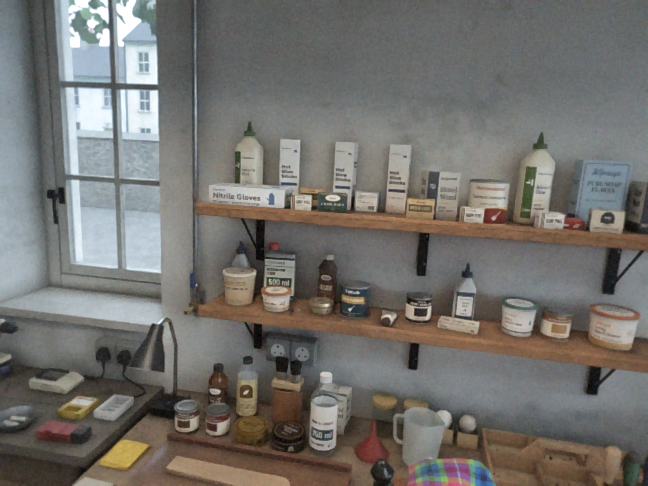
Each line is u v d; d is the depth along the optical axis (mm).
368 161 1552
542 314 1433
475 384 1611
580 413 1558
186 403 1596
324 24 1505
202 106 1633
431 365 1631
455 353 1606
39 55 2018
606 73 1374
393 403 1580
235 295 1563
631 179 1408
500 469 1463
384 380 1675
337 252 1627
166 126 1672
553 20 1377
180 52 1615
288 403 1608
